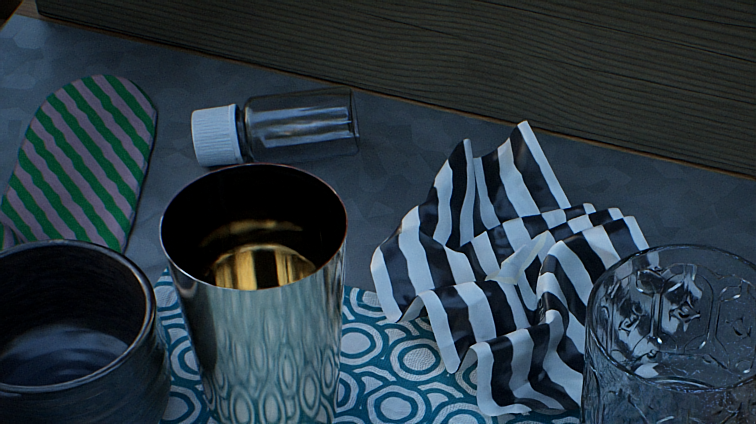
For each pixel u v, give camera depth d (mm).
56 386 794
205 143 973
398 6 989
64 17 1064
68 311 879
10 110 1018
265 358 814
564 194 967
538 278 900
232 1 1020
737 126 978
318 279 793
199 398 887
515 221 937
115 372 803
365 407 887
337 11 1003
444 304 879
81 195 972
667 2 938
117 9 1049
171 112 1020
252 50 1040
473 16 979
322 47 1024
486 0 970
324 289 801
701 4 933
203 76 1040
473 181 954
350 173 993
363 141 1009
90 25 1063
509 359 874
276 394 834
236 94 1031
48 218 961
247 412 844
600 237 894
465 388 896
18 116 1015
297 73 1046
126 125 1008
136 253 950
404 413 885
